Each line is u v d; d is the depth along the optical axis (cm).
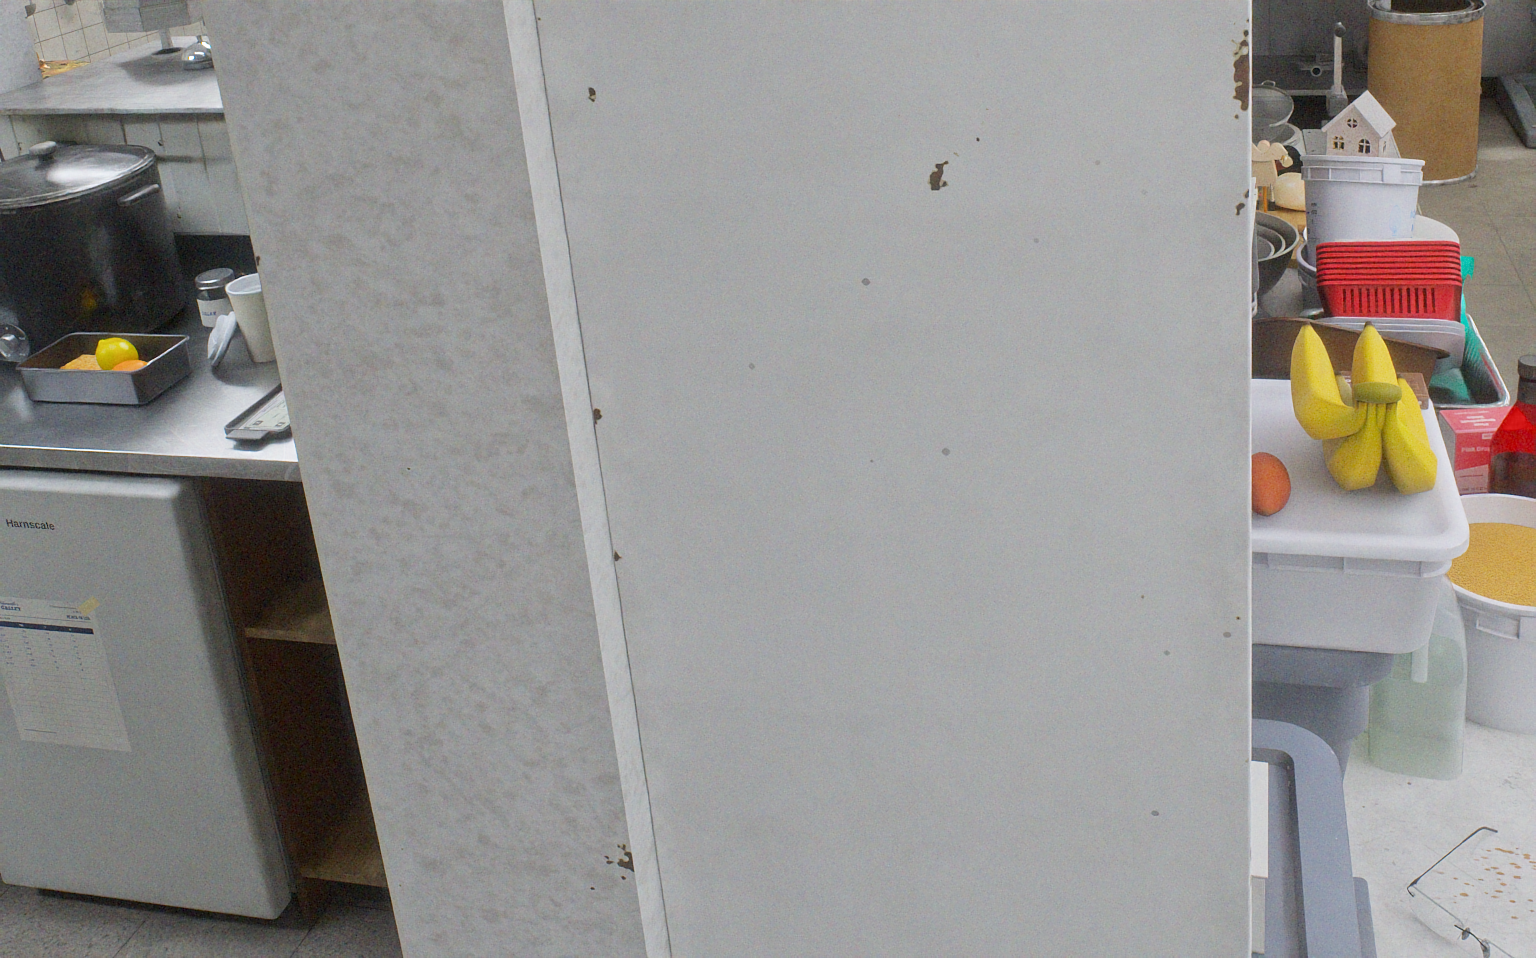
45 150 251.3
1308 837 103.7
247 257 277.8
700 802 74.2
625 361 67.3
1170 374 61.6
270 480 231.8
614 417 68.3
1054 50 58.5
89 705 230.5
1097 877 70.3
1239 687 65.4
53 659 229.1
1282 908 99.3
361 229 65.2
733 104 62.2
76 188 243.1
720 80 62.0
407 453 68.4
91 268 245.8
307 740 240.8
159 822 235.2
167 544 216.8
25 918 246.3
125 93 278.1
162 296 258.5
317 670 243.6
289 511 236.5
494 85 61.6
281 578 234.4
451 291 65.2
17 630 228.9
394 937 236.9
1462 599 153.1
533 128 63.0
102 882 242.5
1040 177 60.2
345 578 71.6
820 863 73.7
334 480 69.9
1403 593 118.6
